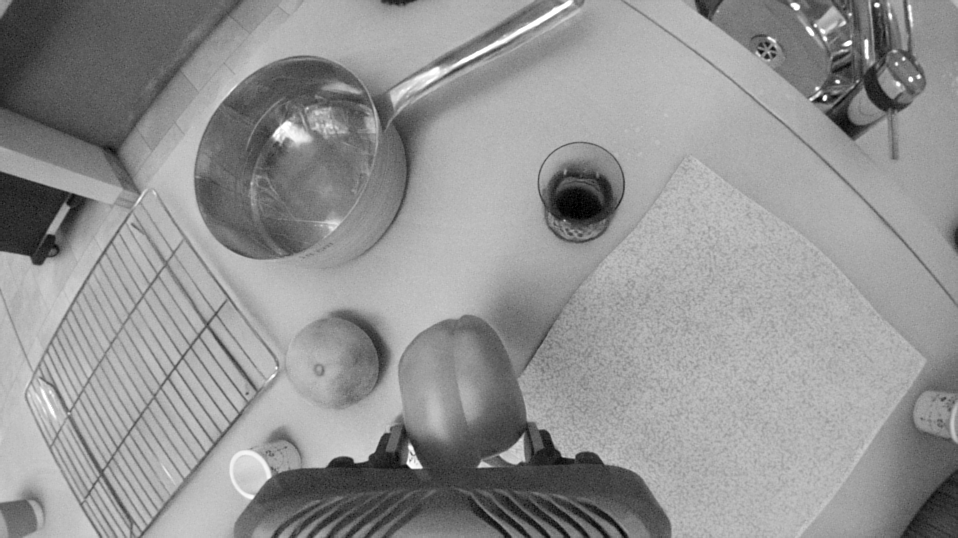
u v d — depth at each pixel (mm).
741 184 386
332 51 477
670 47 412
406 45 461
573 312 394
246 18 1627
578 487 89
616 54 421
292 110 458
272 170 464
